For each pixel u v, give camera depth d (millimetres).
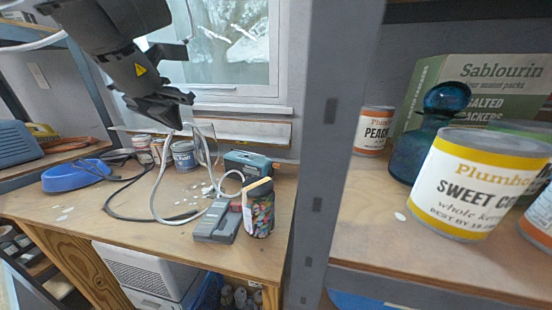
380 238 181
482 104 321
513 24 403
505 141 161
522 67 289
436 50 453
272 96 646
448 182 170
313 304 197
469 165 154
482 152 146
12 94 811
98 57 200
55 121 904
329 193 127
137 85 232
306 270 173
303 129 110
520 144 154
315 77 96
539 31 399
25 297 347
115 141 770
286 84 613
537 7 349
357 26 82
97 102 692
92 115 827
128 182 549
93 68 711
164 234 366
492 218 161
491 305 144
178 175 593
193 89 705
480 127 338
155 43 259
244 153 556
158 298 725
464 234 174
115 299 777
